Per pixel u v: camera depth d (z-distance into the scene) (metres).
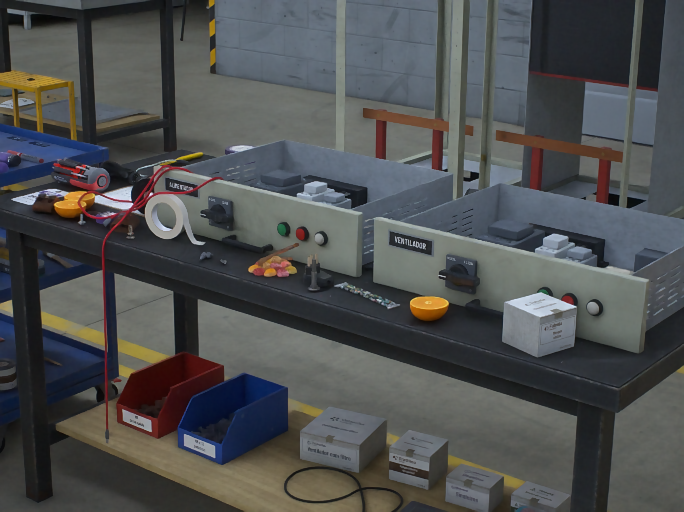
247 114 7.806
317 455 3.148
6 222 3.063
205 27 11.052
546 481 3.494
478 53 7.672
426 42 7.882
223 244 2.828
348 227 2.610
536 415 3.883
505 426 3.810
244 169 3.111
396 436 3.739
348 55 8.277
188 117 7.710
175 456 3.181
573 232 2.762
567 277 2.319
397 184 3.017
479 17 7.608
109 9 6.368
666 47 4.687
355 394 4.011
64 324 4.537
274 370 4.179
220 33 8.919
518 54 7.506
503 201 2.846
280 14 8.545
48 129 7.372
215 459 3.151
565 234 2.747
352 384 4.082
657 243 2.640
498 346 2.295
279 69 8.665
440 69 5.839
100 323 4.551
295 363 4.235
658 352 2.277
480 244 2.419
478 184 4.958
